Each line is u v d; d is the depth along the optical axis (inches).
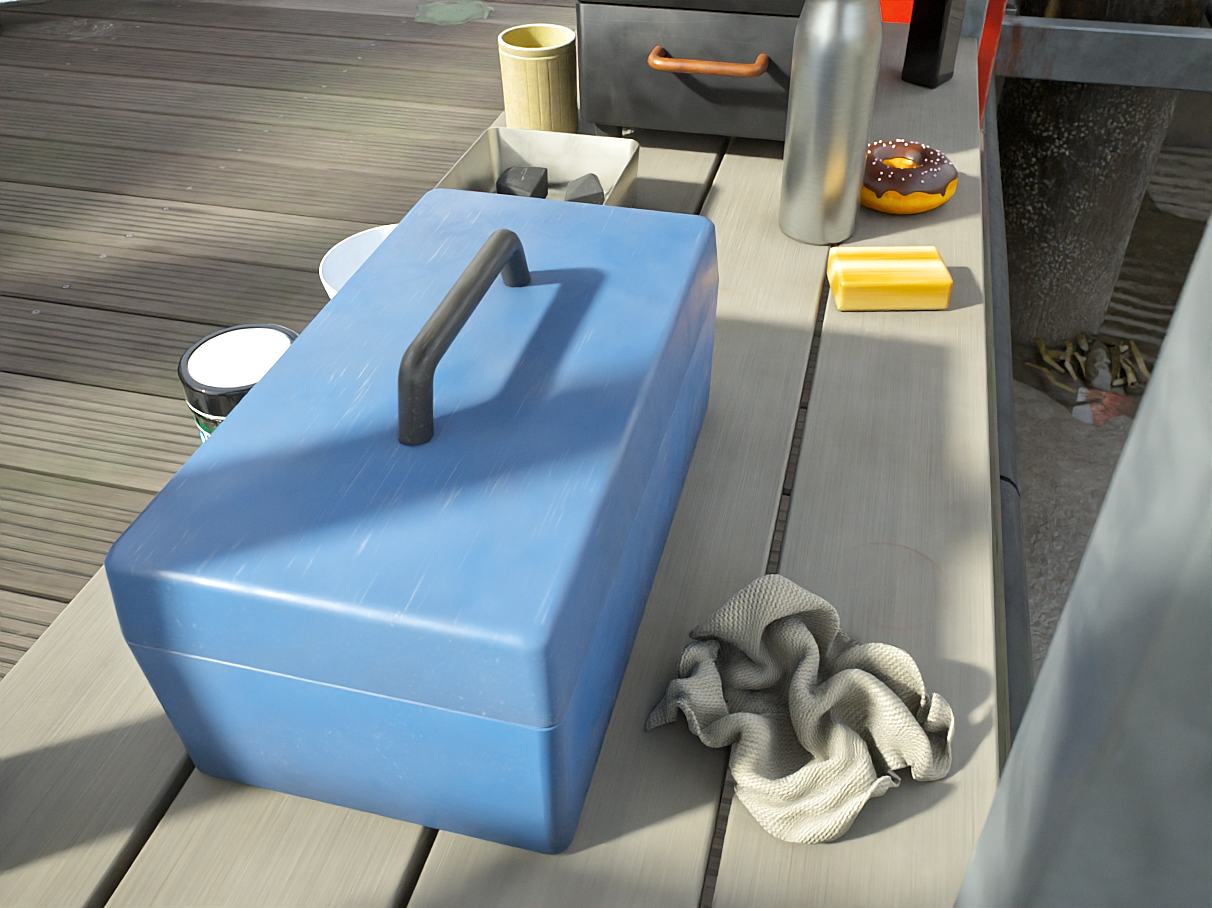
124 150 67.91
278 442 18.74
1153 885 8.54
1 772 20.25
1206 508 6.29
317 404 19.61
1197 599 6.61
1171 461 7.06
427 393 18.36
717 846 29.83
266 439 18.81
